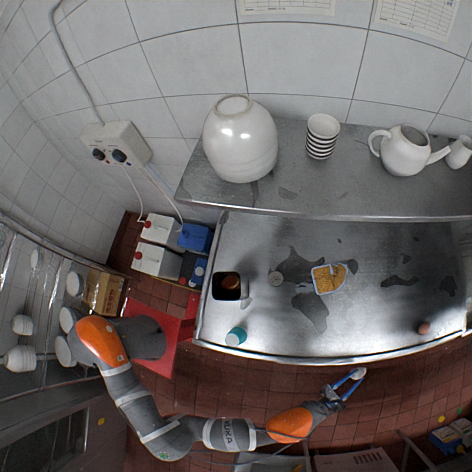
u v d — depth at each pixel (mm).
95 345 266
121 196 1492
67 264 993
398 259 824
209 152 391
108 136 620
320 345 628
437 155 377
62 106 610
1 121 412
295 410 313
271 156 439
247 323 701
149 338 528
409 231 904
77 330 267
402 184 422
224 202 417
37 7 190
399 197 402
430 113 492
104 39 384
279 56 442
